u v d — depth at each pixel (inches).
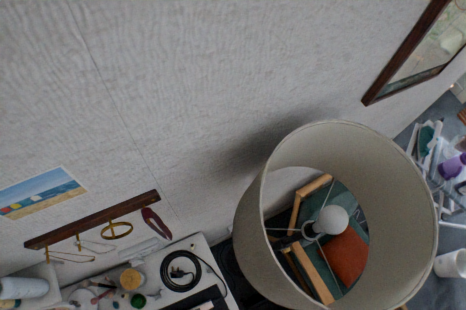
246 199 17.43
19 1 4.31
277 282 12.89
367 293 15.83
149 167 14.72
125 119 10.15
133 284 31.55
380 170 18.38
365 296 15.57
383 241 18.99
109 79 7.97
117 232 22.34
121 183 14.71
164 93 10.00
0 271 16.91
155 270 36.34
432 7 12.20
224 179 23.34
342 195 44.60
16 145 7.91
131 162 13.27
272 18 8.98
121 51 7.27
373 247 20.42
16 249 15.01
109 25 6.28
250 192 16.53
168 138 13.05
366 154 18.51
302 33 10.51
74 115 8.44
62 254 20.58
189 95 10.88
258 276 15.70
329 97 18.24
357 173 21.15
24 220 12.45
